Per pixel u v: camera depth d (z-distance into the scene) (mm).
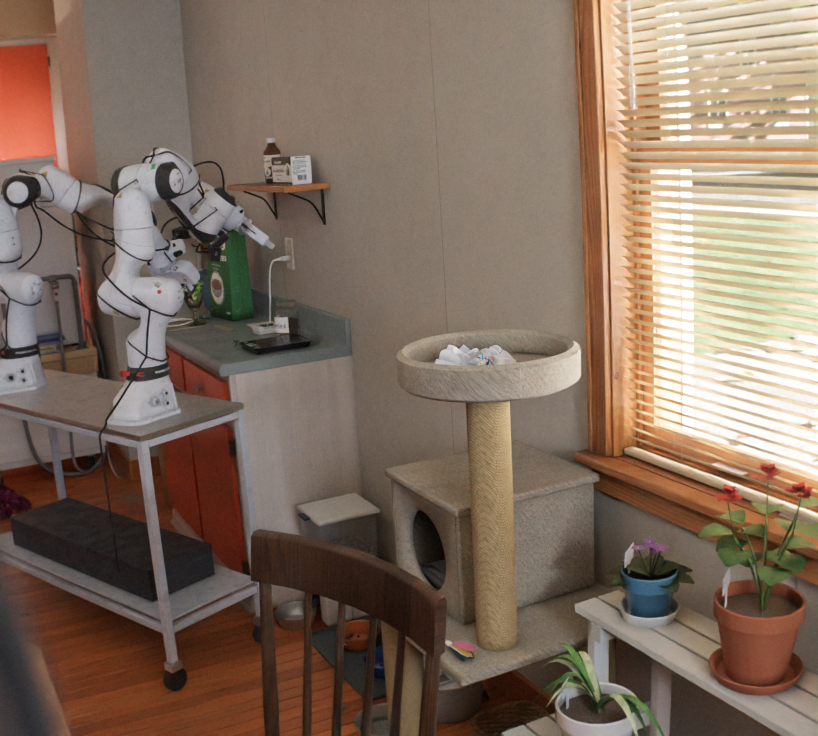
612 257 2073
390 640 2229
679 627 1770
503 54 2293
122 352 4681
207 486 3557
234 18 3884
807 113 1583
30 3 6018
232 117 4075
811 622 1708
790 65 1606
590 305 2130
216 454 3377
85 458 5188
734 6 1682
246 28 3779
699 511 1873
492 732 2485
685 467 2010
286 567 1625
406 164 2801
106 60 4418
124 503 4476
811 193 1615
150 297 2803
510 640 1941
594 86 1998
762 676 1531
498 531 1884
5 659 65
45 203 4702
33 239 4706
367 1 2855
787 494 1820
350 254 3233
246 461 2991
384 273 3033
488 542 1890
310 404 3304
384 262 3022
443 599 1372
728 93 1738
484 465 1858
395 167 2863
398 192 2870
